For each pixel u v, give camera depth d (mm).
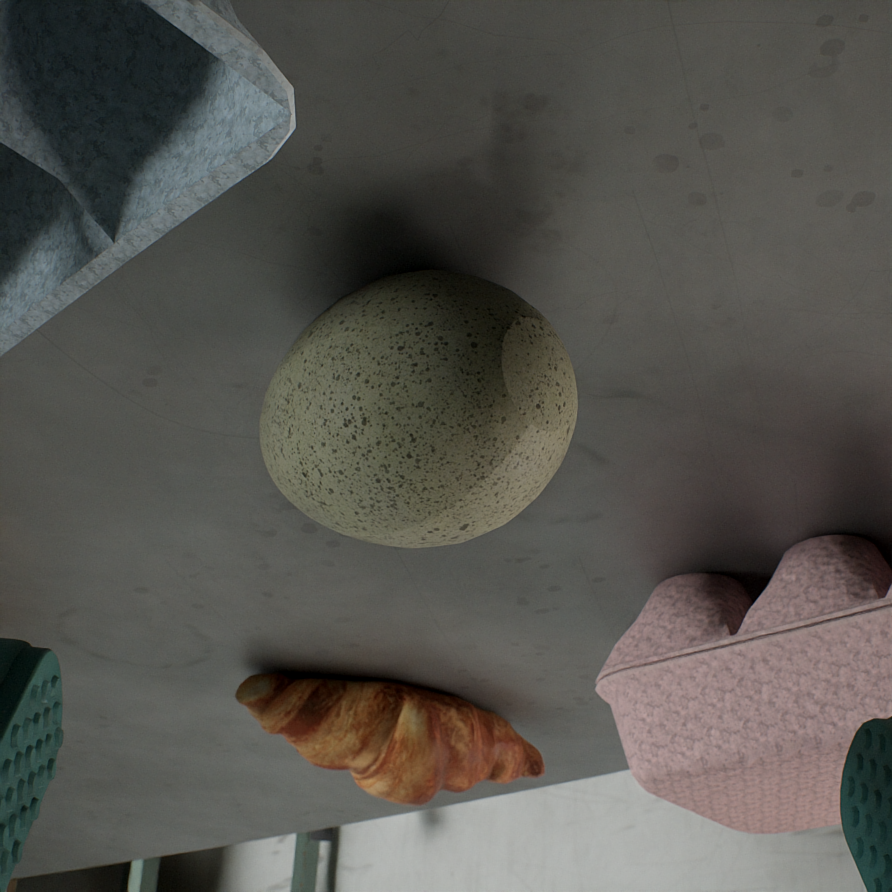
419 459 233
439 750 482
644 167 234
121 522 380
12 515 380
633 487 345
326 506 251
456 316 234
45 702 149
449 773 494
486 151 232
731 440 320
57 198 225
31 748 143
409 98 221
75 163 202
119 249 208
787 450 323
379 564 397
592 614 424
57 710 154
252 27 206
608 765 581
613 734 539
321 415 239
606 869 2017
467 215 249
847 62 206
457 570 398
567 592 409
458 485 237
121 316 284
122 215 206
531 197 243
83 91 202
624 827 2026
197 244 260
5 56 191
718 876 1861
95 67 203
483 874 2202
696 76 212
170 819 735
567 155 232
